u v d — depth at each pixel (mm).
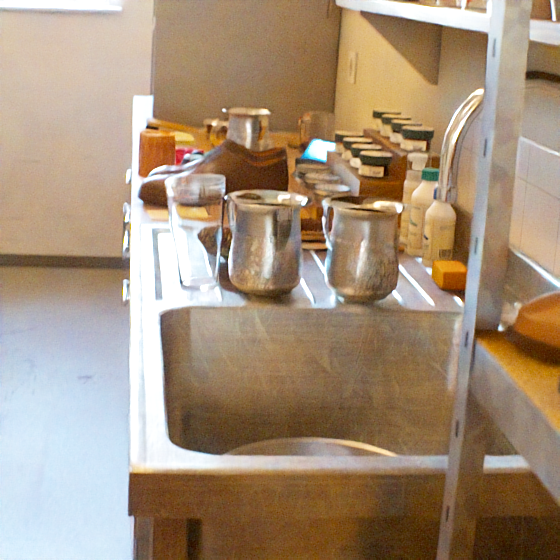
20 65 4989
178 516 1065
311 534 1131
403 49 2252
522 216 1746
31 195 5139
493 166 895
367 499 1084
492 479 1094
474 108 1289
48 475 3087
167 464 1064
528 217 1719
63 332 4314
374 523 1135
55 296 4777
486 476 1093
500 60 844
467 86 2077
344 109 3286
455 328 1633
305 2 3336
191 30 3318
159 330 1473
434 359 1640
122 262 5263
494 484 1096
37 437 3334
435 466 1093
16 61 4983
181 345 1588
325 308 1609
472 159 2012
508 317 1589
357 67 3108
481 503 1100
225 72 3360
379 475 1079
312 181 2300
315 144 2836
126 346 4199
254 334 1600
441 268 1767
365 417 1645
